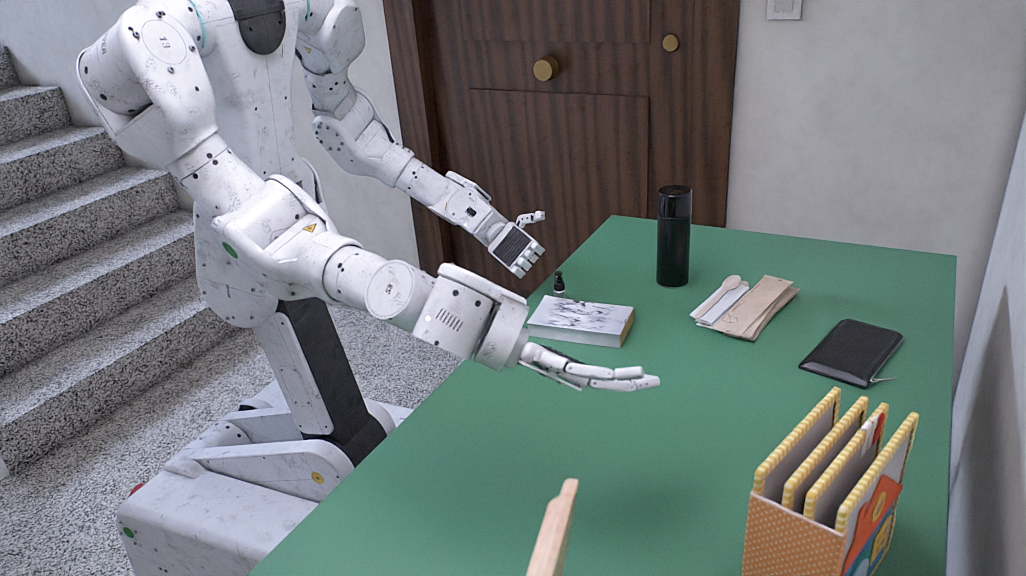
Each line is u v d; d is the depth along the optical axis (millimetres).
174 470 1662
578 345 1377
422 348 2804
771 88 2001
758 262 1624
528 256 1480
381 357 2768
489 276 2771
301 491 1567
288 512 1535
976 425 1612
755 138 2078
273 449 1562
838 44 1883
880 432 844
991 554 1186
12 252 2742
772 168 2093
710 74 2038
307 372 1450
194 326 2818
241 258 1063
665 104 2196
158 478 1656
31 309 2554
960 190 1905
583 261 1687
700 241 1739
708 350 1333
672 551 938
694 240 1746
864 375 1215
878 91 1889
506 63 2367
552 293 1563
